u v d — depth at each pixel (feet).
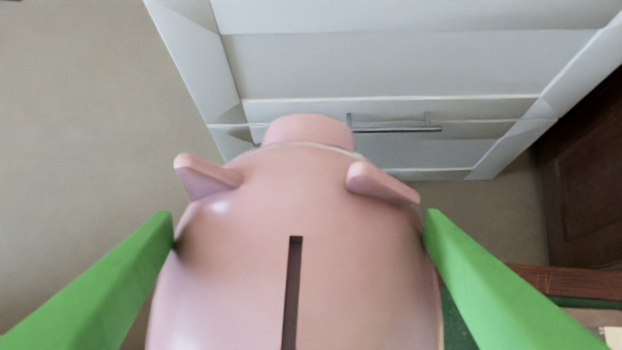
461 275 0.332
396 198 0.410
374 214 0.400
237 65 2.375
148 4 1.893
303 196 0.389
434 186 4.184
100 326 0.267
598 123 3.160
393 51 2.291
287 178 0.403
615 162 2.947
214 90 2.570
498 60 2.385
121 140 4.335
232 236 0.377
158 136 4.350
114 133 4.360
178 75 4.584
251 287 0.350
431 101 2.753
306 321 0.337
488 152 3.575
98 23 4.806
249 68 2.405
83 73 4.592
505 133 3.220
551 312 0.263
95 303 0.269
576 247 3.324
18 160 4.261
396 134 3.197
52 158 4.269
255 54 2.287
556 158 3.717
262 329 0.335
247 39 2.169
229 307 0.346
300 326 0.335
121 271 0.307
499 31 2.153
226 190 0.413
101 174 4.215
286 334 0.356
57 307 0.263
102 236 4.013
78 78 4.571
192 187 0.411
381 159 3.701
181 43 2.152
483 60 2.382
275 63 2.367
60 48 4.696
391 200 0.415
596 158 3.161
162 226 0.391
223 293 0.354
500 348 0.267
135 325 3.756
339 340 0.335
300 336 0.332
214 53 2.236
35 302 3.816
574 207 3.397
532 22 2.063
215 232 0.388
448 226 0.386
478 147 3.506
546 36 2.196
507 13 2.001
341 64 2.391
